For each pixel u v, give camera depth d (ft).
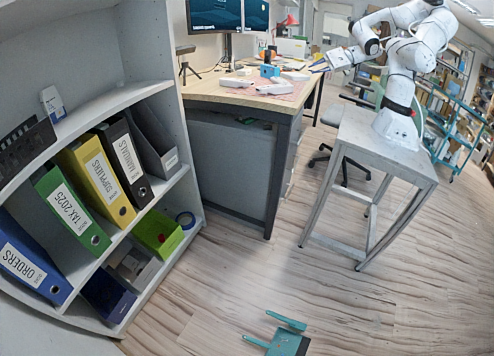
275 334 2.185
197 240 3.504
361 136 1.846
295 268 3.048
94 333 1.772
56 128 1.240
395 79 1.459
